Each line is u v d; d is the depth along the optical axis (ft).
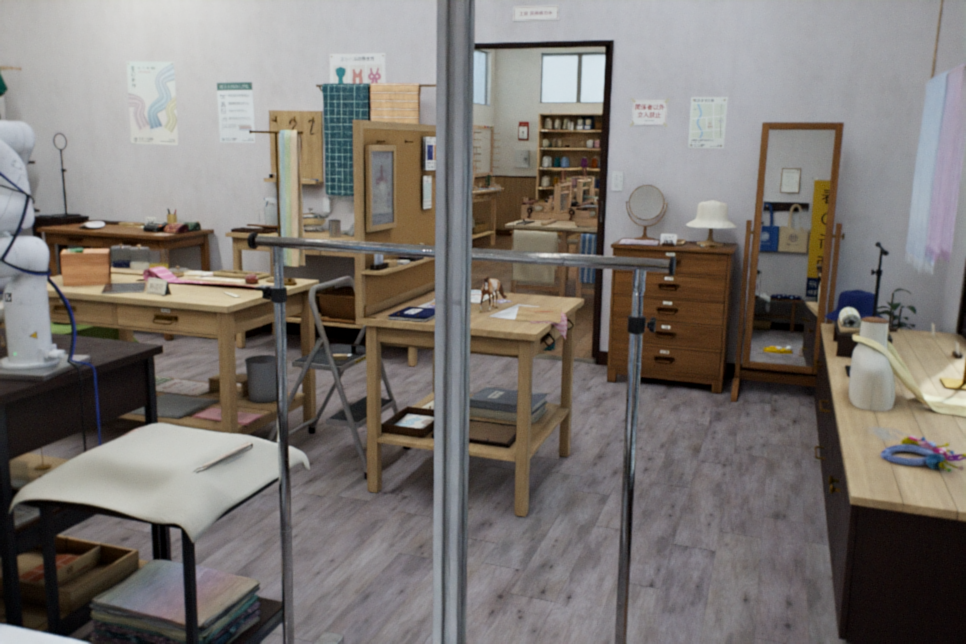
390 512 11.086
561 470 12.603
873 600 7.841
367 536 10.409
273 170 20.424
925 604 7.701
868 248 16.539
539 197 42.714
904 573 7.711
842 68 16.140
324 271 20.523
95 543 8.367
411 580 9.391
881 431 9.502
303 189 20.312
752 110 16.772
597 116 41.678
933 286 16.296
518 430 10.799
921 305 16.420
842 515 8.502
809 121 16.479
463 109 2.769
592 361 18.922
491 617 8.693
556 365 18.552
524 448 10.816
